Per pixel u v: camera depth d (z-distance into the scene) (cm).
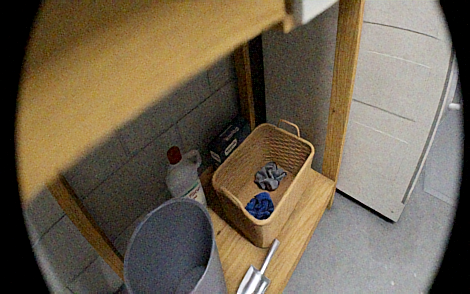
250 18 19.9
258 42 108.1
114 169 67.6
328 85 75.1
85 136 11.6
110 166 65.9
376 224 81.7
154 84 14.3
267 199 74.9
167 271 58.4
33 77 8.7
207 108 92.8
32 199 48.4
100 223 67.5
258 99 122.7
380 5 52.1
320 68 74.5
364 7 55.4
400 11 49.0
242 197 82.7
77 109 10.9
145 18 12.6
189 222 56.3
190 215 54.7
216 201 84.1
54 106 9.9
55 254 56.6
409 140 61.3
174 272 61.2
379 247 75.2
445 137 103.0
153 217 51.4
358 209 88.1
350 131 76.4
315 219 71.9
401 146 64.0
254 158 88.1
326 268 74.6
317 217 72.4
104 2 10.5
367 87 64.9
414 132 59.2
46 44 8.8
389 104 61.8
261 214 72.2
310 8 25.0
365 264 72.4
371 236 78.9
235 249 69.4
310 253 79.6
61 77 9.8
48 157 10.2
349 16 52.1
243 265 65.4
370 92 64.8
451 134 103.3
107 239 64.8
